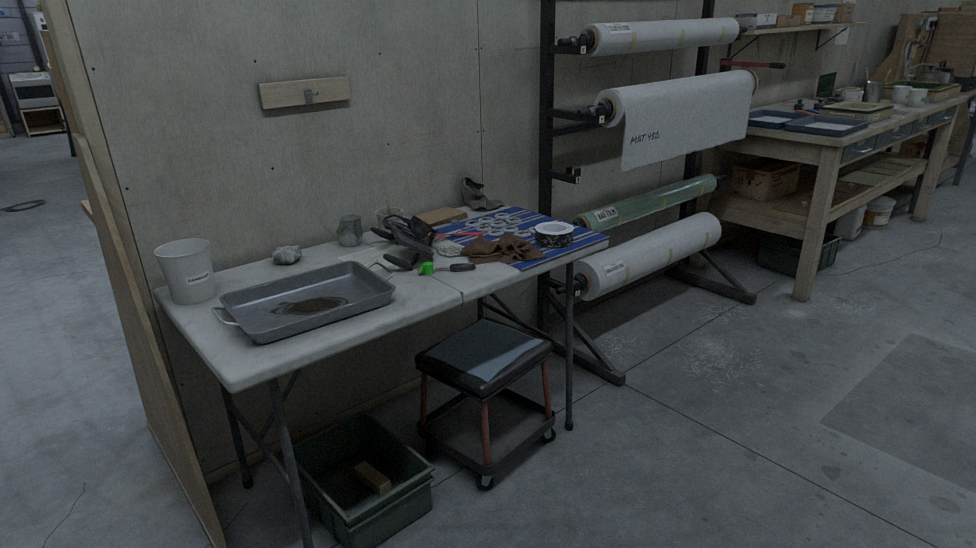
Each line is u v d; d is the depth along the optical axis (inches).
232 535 70.33
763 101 143.77
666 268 128.58
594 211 97.26
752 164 133.02
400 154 81.64
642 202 103.29
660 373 99.58
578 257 73.17
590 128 98.81
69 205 195.84
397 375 93.37
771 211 123.92
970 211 172.52
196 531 70.98
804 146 113.81
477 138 89.61
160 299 62.34
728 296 124.46
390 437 76.48
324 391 85.21
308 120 71.79
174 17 59.66
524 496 75.05
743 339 109.15
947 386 94.65
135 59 58.58
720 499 73.96
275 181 71.39
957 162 193.56
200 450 75.47
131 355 78.60
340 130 74.86
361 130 76.75
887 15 177.53
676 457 80.99
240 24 63.77
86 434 87.92
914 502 72.91
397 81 78.01
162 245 60.83
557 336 111.47
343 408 88.36
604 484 76.67
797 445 82.71
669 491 75.34
